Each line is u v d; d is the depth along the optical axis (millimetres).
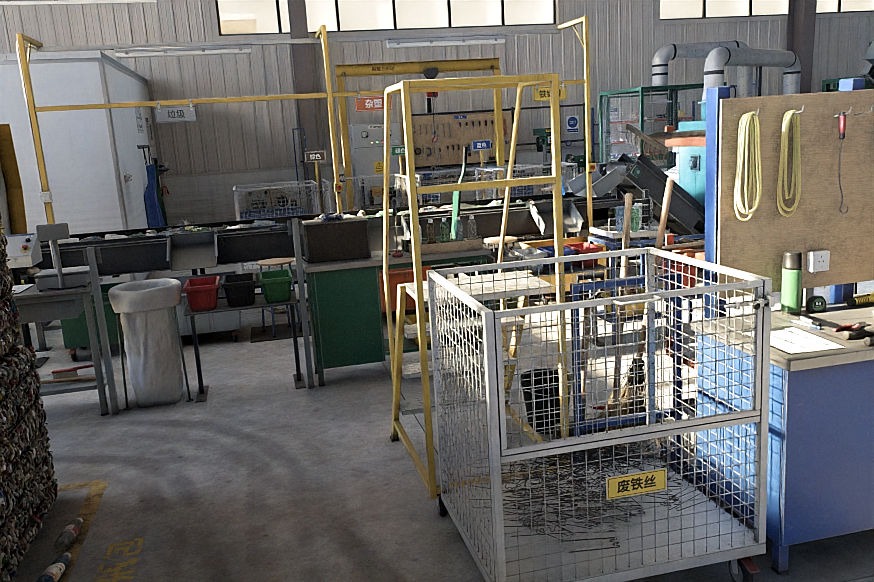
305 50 12674
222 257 7111
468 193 14227
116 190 8909
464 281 3609
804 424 2773
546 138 13612
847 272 3378
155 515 3661
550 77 3178
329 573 3082
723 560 2737
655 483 2610
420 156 13713
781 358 2705
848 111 3233
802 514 2844
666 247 3485
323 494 3761
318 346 5329
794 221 3270
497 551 2520
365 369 5700
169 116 6648
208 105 12924
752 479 2983
